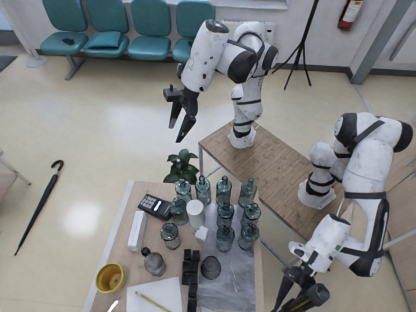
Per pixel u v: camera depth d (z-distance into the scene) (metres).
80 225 1.818
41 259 1.659
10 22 3.070
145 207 1.081
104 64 3.277
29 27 3.102
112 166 2.177
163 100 2.796
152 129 2.488
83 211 1.892
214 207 1.115
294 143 2.391
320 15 2.696
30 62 3.260
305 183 1.276
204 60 0.608
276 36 2.925
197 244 1.008
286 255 1.700
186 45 2.760
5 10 2.952
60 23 2.866
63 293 1.530
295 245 0.742
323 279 1.604
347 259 0.713
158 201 1.093
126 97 2.822
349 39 2.880
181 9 2.649
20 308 1.476
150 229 1.046
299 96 2.883
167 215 1.033
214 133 1.621
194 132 2.469
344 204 1.293
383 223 0.659
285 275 0.753
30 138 2.382
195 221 0.983
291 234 1.798
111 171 2.141
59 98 2.792
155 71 3.185
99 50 2.667
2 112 2.622
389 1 2.453
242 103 1.250
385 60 3.051
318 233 0.722
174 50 2.678
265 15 2.745
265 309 1.491
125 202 1.128
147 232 1.038
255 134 1.621
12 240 1.739
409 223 1.554
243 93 1.219
